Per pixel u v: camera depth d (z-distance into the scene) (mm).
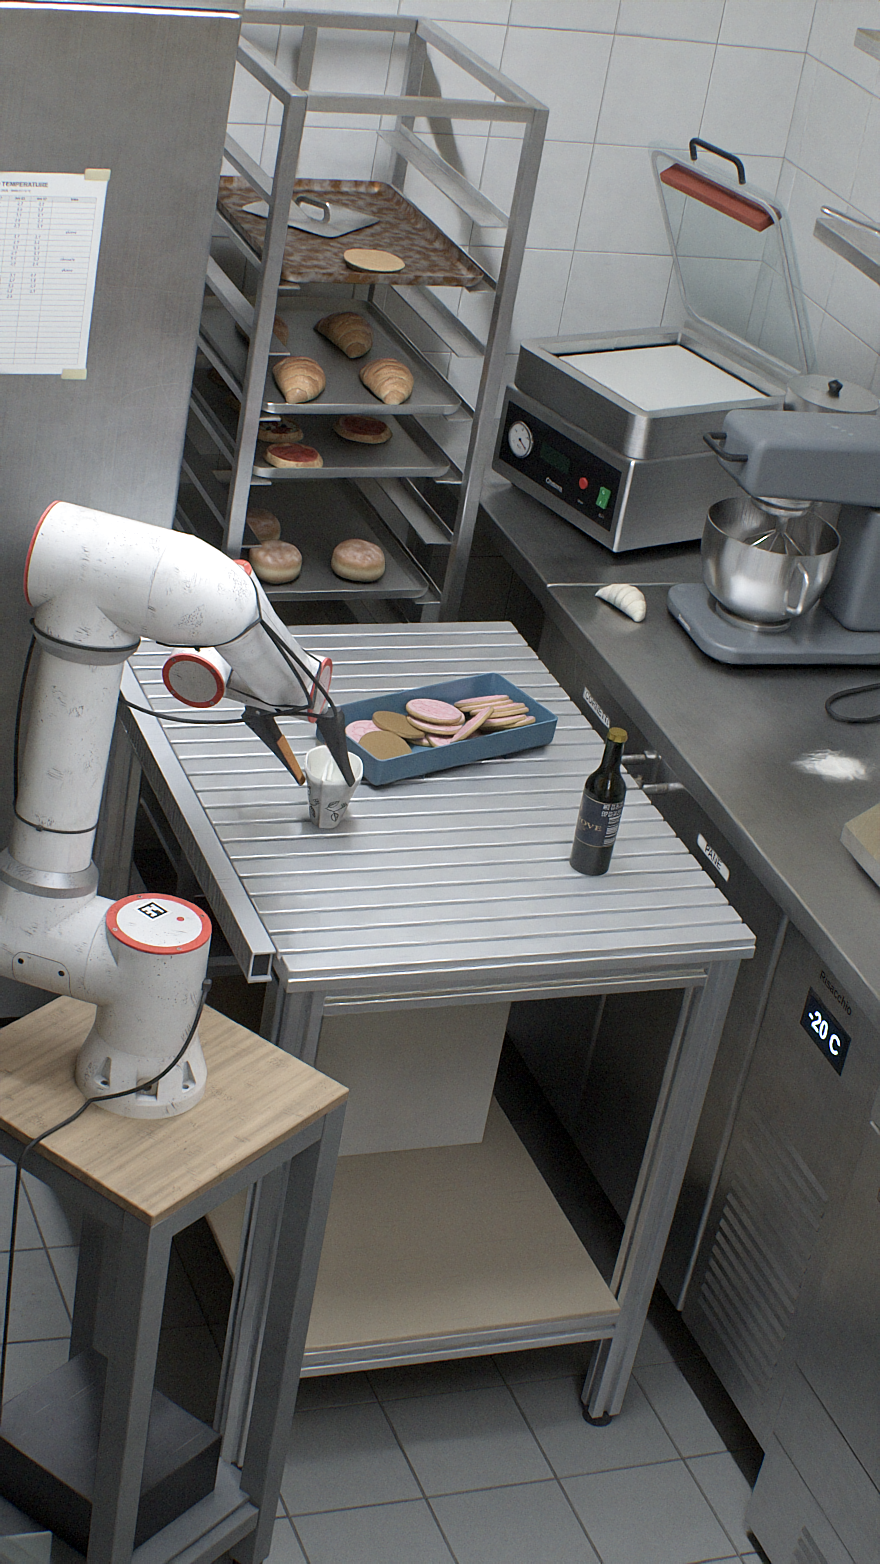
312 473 3995
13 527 3762
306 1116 2953
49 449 3719
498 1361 3834
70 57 3430
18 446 3700
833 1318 3325
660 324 4723
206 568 2716
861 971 3260
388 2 4224
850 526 4025
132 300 3646
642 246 4625
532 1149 4305
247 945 3153
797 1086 3460
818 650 3981
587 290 4634
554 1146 4321
